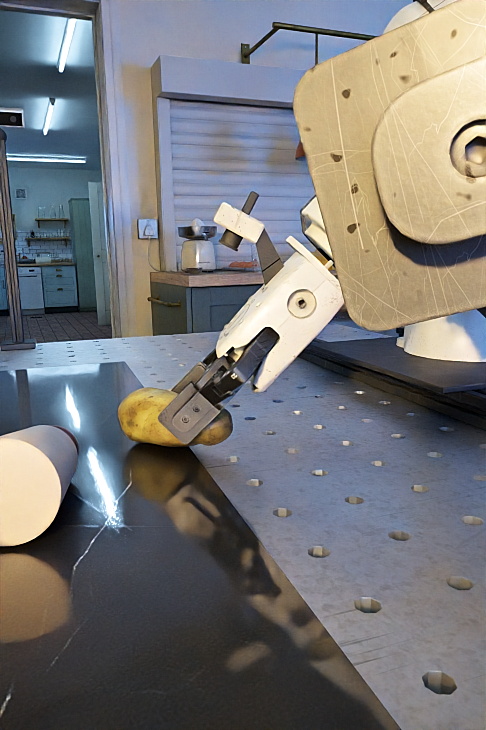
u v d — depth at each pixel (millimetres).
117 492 388
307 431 520
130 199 2459
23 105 6008
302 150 2295
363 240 67
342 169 66
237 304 2116
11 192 10086
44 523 313
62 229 10507
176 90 2286
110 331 7546
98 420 560
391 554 306
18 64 4741
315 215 406
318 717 196
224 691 209
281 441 494
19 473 310
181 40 2422
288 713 198
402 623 249
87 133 7428
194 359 893
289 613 253
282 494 385
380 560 300
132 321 2536
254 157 2593
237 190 2580
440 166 56
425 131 56
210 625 246
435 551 308
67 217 10502
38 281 9939
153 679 216
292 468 432
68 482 345
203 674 218
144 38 2367
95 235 7896
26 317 9602
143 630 244
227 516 349
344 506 365
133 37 2350
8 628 247
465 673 219
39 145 8144
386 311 68
